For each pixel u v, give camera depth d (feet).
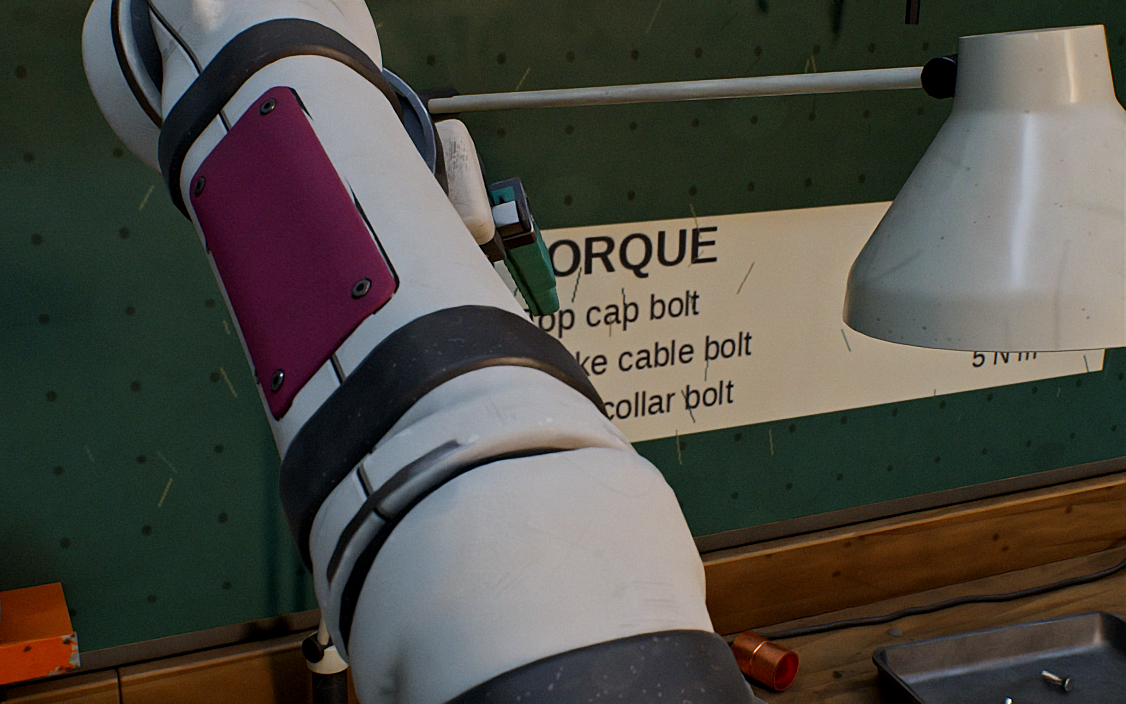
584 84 3.181
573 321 3.330
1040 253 1.729
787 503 3.750
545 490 0.626
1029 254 1.733
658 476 0.670
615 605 0.609
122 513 2.992
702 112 3.328
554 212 3.234
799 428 3.701
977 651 3.597
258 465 3.093
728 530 3.691
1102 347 1.696
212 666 3.153
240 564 3.137
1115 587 4.070
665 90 2.205
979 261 1.758
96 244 2.824
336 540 0.674
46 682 3.048
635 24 3.195
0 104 2.681
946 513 3.993
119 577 3.027
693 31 3.261
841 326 3.670
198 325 2.954
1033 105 1.805
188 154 0.987
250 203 0.896
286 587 3.199
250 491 3.101
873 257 1.911
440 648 0.604
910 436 3.871
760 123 3.403
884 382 3.781
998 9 3.613
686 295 3.444
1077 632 3.692
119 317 2.881
